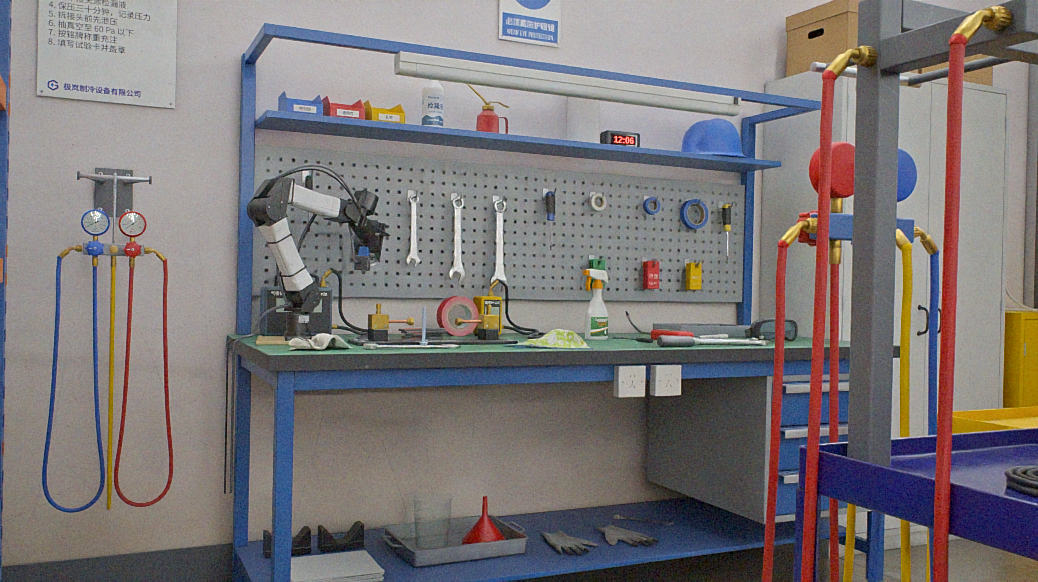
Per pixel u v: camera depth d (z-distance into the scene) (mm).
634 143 3131
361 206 2579
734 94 3018
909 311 1055
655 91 2865
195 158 2668
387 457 2935
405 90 2943
